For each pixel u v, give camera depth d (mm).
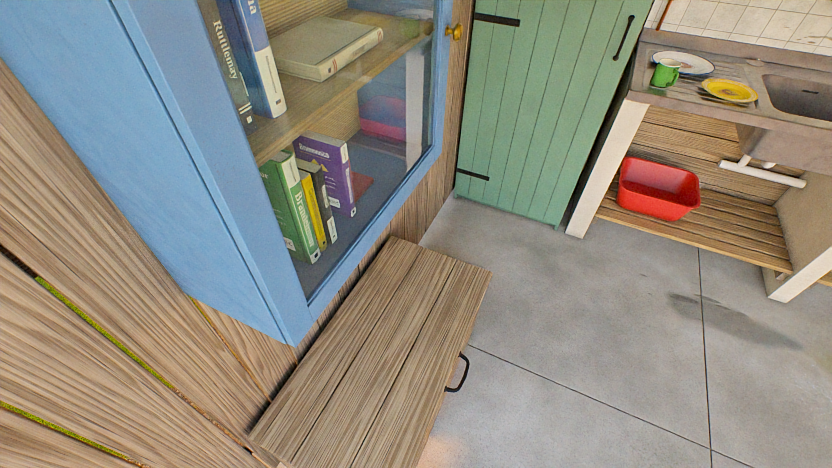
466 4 1494
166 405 727
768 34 1633
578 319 1761
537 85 1642
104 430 619
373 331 1212
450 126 1833
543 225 2186
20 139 407
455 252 2033
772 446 1403
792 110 1649
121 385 621
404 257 1427
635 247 2079
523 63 1606
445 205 2291
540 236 2125
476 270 1390
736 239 1877
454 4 1382
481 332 1707
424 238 2100
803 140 1409
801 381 1575
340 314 1253
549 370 1590
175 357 708
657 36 1801
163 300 642
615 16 1361
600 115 1611
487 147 1963
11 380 473
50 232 460
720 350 1665
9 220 421
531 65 1598
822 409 1498
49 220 455
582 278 1926
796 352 1664
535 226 2180
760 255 1806
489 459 1359
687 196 1982
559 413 1471
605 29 1400
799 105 1629
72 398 553
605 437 1415
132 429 671
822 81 1564
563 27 1454
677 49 1780
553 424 1443
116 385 613
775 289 1824
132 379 637
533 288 1879
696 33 1736
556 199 1991
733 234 1918
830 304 1842
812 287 1750
